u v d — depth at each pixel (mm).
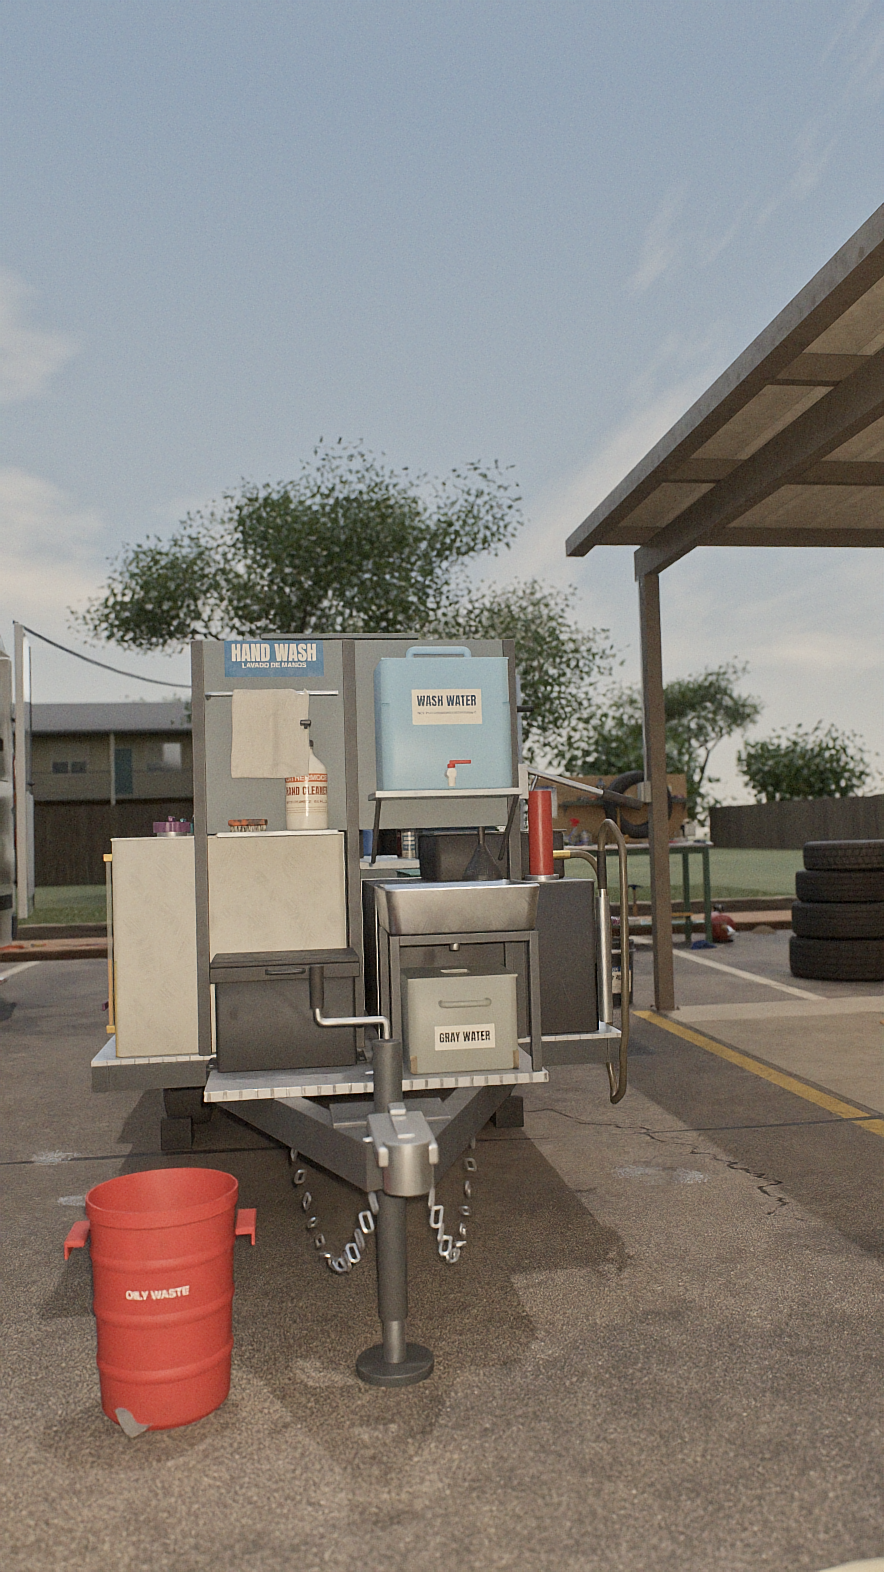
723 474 5387
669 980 6446
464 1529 1681
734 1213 3021
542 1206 3121
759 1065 4877
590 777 10354
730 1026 5849
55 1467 1880
